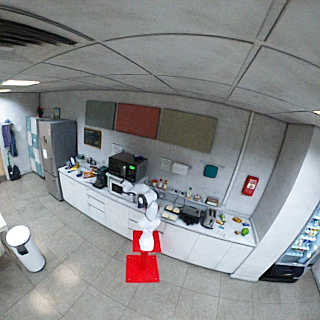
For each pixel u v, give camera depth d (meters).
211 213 1.830
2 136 2.397
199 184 2.210
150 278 1.679
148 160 2.412
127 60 0.688
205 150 2.006
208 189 2.179
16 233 1.097
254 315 1.049
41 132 2.349
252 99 1.022
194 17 0.254
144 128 2.244
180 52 0.501
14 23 0.175
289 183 1.254
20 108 2.719
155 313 1.183
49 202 2.636
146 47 0.493
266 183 1.825
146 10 0.247
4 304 0.505
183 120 2.002
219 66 0.559
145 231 1.470
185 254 1.945
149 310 1.214
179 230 1.845
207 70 0.660
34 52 0.410
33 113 3.173
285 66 0.331
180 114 1.993
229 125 1.830
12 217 1.829
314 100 0.460
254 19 0.192
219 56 0.454
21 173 3.169
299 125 1.227
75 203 2.621
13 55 0.356
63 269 1.437
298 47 0.206
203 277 1.771
